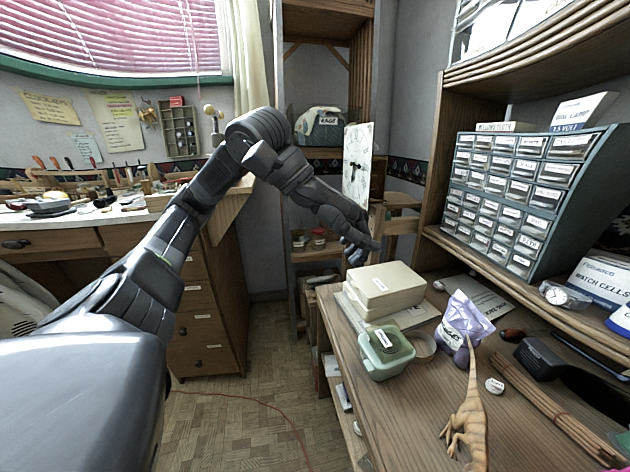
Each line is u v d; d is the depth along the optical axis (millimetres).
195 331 820
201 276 728
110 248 608
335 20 753
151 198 580
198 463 681
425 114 960
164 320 223
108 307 171
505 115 586
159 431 127
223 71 961
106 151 974
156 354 133
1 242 515
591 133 274
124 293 190
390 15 1010
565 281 367
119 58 813
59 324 144
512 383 349
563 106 294
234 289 1098
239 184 696
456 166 524
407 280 556
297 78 1066
